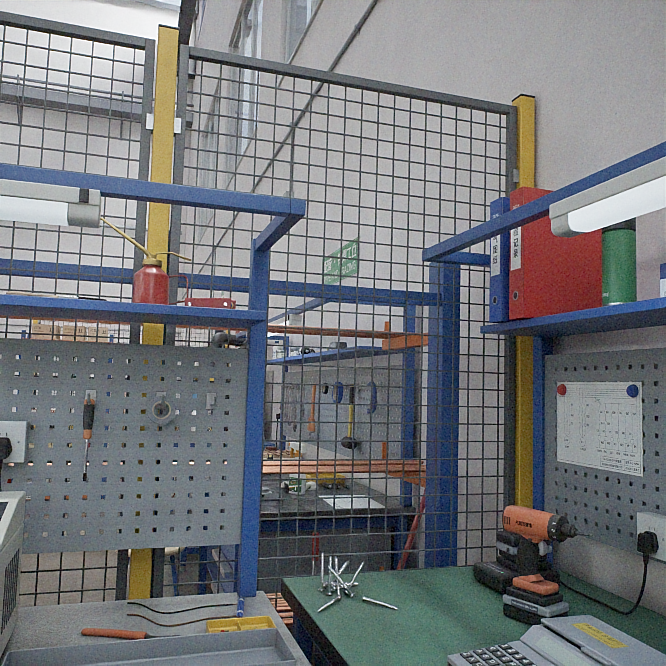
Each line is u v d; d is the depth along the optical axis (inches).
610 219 41.36
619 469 58.63
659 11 59.74
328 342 154.01
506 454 73.66
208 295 403.23
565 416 66.23
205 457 58.73
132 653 44.09
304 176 184.81
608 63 65.95
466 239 58.84
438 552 74.06
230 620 50.70
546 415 69.28
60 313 52.14
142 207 62.85
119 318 54.85
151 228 62.48
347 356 123.89
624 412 58.41
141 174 63.04
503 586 58.75
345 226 146.14
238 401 60.00
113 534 55.88
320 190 167.79
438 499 74.74
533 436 70.58
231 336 207.40
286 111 212.51
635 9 62.69
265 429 215.82
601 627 40.79
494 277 63.78
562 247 60.82
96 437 56.01
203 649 45.53
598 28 67.69
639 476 56.36
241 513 59.37
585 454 63.06
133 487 56.65
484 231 55.87
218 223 373.28
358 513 98.79
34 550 53.91
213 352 59.61
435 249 64.81
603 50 66.77
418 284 107.11
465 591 59.63
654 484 54.73
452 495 71.25
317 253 167.39
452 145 98.02
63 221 42.87
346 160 147.98
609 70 65.75
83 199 42.60
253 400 60.01
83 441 55.66
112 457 56.29
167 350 58.36
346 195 146.63
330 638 47.53
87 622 51.38
